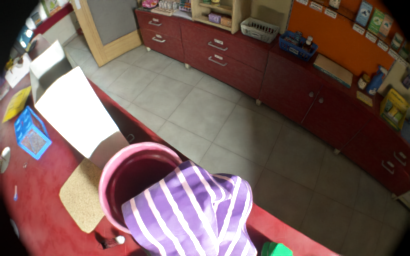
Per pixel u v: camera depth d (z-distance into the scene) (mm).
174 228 227
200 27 1407
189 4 1398
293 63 1146
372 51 878
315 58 1182
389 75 878
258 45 1228
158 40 1837
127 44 2171
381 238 1030
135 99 1820
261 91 1565
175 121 1676
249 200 320
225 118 1684
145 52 2227
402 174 970
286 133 1601
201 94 1827
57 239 301
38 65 246
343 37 984
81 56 2352
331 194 1309
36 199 346
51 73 282
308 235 1164
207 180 259
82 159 411
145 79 1961
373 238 1051
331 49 1125
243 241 283
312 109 1330
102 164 343
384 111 947
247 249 283
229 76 1680
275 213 1270
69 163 405
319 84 1134
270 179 1403
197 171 263
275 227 336
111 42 1994
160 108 1752
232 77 1665
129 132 449
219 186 269
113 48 2079
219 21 1331
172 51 1909
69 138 244
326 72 1086
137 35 2163
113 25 1849
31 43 873
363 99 974
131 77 1991
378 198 1233
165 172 345
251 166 1460
